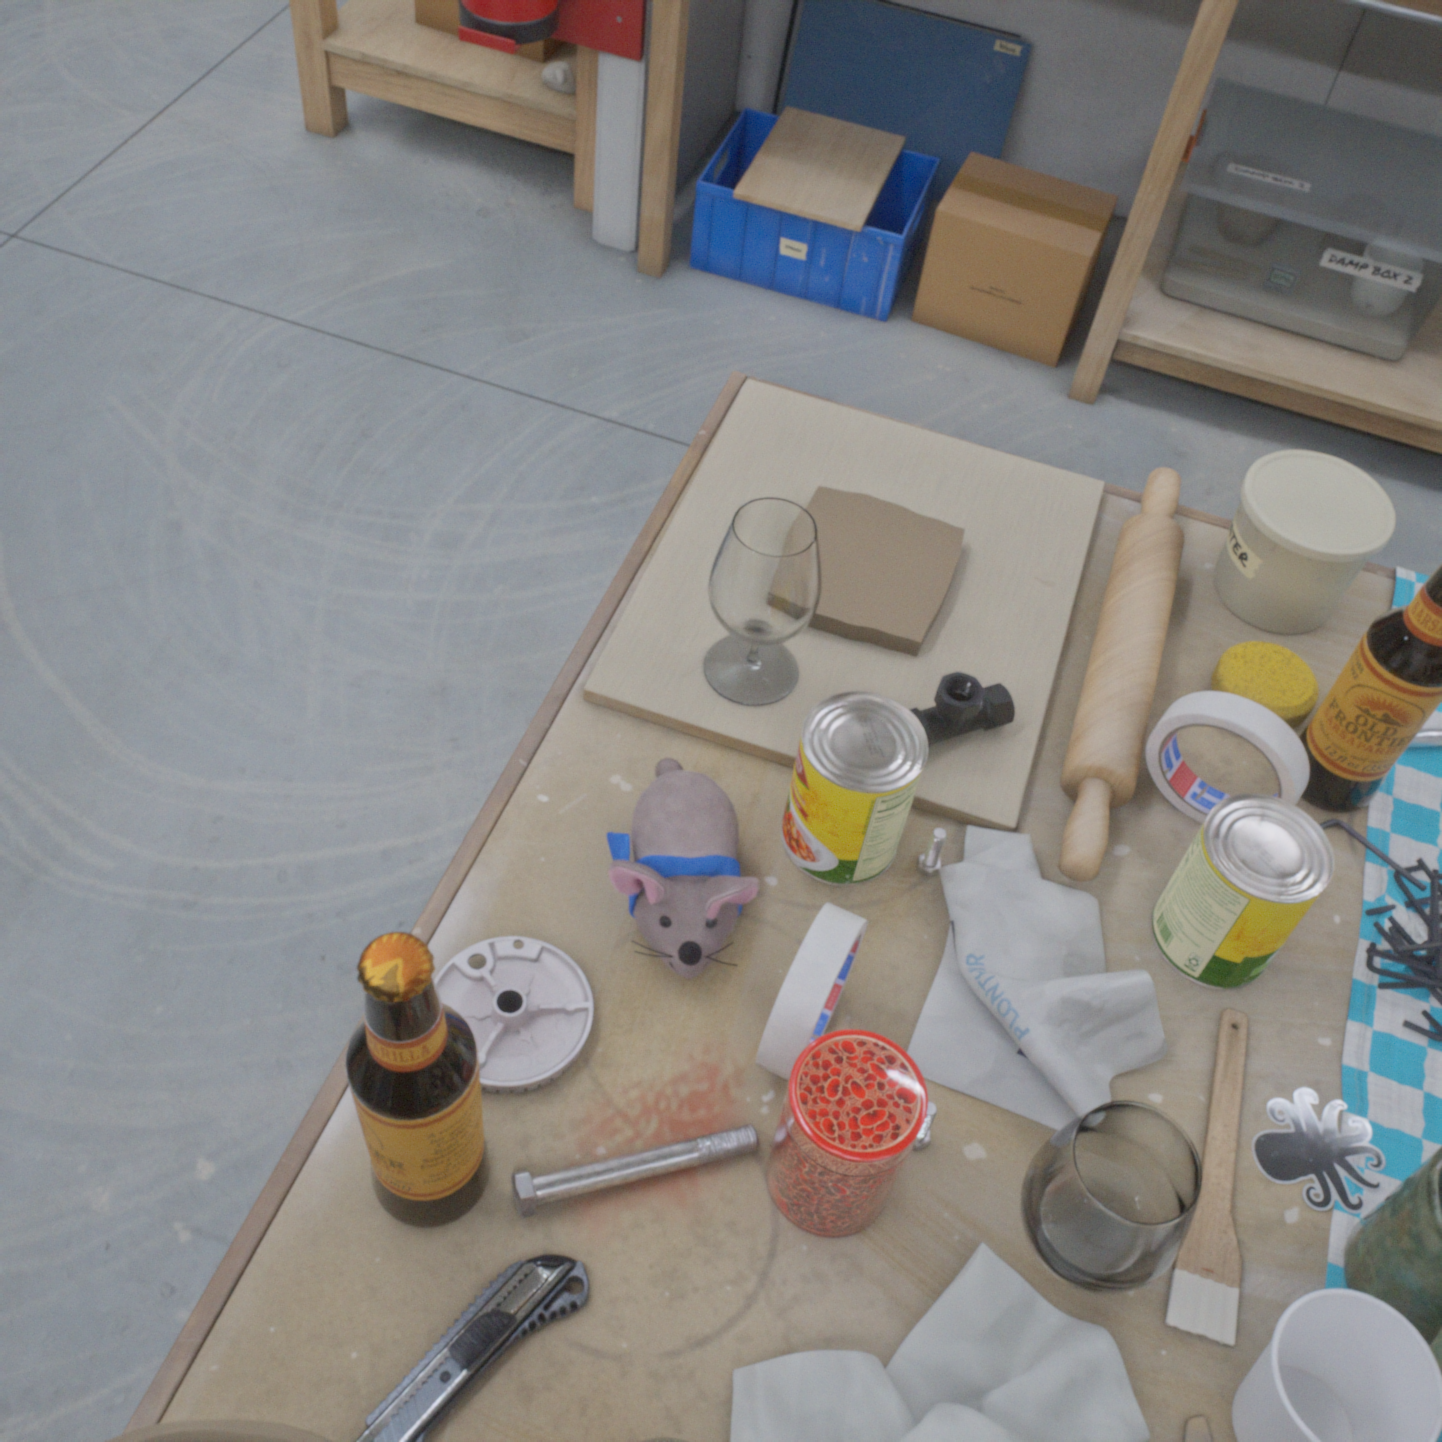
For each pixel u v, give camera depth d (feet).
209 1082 5.458
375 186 9.034
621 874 2.891
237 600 6.901
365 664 6.734
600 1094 2.831
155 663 6.631
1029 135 9.359
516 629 6.943
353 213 8.844
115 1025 5.562
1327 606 3.685
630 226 8.724
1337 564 3.538
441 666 6.766
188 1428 1.741
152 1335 4.906
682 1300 2.608
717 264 8.728
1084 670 3.613
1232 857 2.900
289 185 8.961
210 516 7.216
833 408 4.070
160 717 6.451
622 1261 2.641
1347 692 3.191
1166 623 3.575
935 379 8.365
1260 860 2.903
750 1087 2.867
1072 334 8.738
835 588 3.575
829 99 9.387
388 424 7.733
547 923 3.049
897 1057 2.549
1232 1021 3.024
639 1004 2.955
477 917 3.043
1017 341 8.499
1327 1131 2.912
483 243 8.775
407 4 9.187
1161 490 3.860
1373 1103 2.958
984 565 3.745
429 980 2.121
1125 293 7.798
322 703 6.576
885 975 3.044
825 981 2.665
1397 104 8.512
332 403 7.795
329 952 5.827
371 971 2.102
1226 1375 2.612
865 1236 2.707
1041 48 8.956
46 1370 4.812
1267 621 3.723
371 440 7.647
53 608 6.774
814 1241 2.693
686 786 3.020
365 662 6.741
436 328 8.251
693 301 8.610
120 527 7.118
